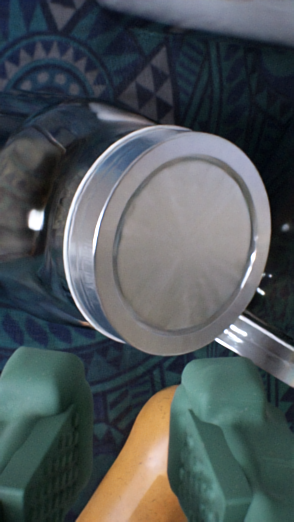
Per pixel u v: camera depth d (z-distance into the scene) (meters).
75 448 0.175
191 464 0.166
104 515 0.423
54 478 0.162
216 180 0.279
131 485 0.423
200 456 0.161
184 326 0.285
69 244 0.267
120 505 0.422
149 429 0.429
